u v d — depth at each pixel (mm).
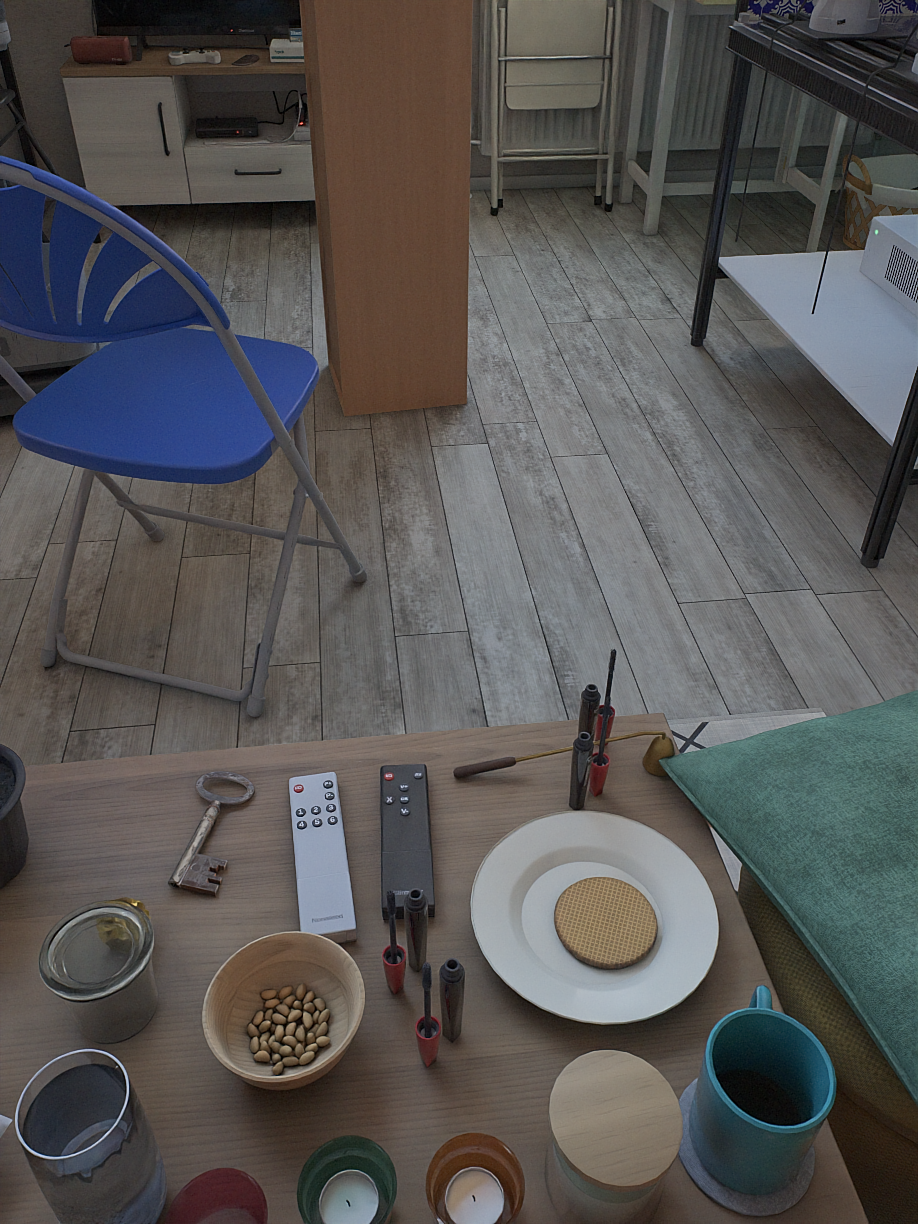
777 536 2037
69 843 901
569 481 2194
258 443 1457
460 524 2060
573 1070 651
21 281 1217
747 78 2341
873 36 1955
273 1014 759
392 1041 760
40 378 2316
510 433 2358
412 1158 696
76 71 3068
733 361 2670
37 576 1913
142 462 1425
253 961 770
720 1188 678
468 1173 672
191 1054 752
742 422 2408
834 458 2278
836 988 836
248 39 3435
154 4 3155
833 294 2433
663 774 966
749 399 2501
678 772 935
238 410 1524
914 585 1911
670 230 3476
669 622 1819
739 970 809
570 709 1643
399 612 1836
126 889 864
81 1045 757
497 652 1751
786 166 3334
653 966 801
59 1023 770
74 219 1133
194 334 1714
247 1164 692
